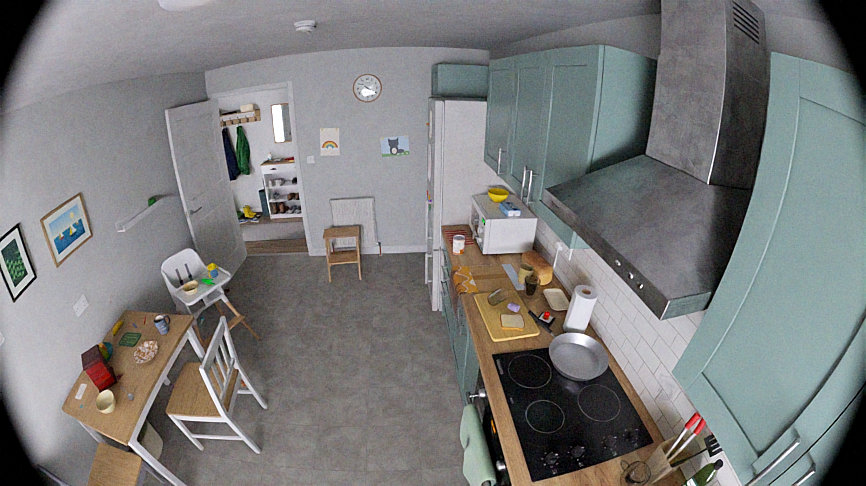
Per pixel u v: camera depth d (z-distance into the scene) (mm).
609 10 946
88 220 1306
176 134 2202
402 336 2671
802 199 266
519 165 1601
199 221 2681
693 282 487
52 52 351
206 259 2796
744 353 389
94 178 1341
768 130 316
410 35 2140
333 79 2932
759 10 345
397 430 1874
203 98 2717
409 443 1790
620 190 755
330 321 2803
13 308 553
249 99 4190
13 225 592
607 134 924
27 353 603
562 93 1082
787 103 255
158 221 2154
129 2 431
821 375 189
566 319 1436
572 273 1688
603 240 684
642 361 1074
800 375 239
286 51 2449
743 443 323
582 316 1356
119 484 749
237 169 4582
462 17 1481
